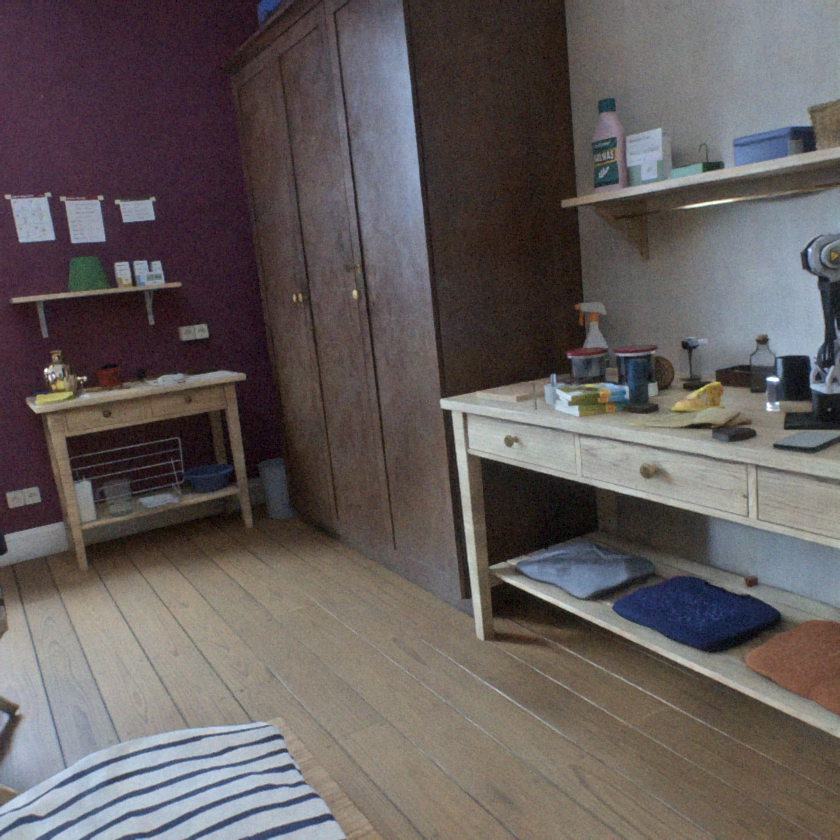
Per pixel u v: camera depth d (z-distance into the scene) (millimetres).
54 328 3659
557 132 2543
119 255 3768
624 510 2693
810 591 2128
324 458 3334
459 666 2298
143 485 3942
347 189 2709
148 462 3942
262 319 4163
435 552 2659
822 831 1526
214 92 3912
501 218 2467
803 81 1890
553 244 2584
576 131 2562
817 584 2106
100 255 3726
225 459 4048
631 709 1995
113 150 3705
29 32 3480
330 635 2585
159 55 3763
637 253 2434
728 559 2347
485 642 2427
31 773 1988
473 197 2406
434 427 2496
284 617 2762
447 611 2674
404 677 2268
